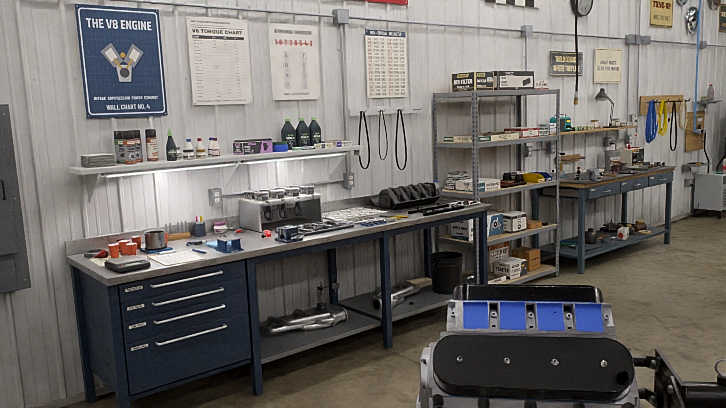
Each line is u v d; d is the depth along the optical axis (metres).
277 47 4.522
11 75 3.492
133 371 3.333
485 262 5.119
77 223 3.789
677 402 1.608
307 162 4.808
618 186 6.493
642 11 7.762
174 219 4.175
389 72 5.217
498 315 1.944
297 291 4.861
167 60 4.042
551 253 6.519
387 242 4.411
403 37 5.279
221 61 4.258
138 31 3.889
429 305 4.846
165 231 4.101
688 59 8.626
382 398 3.762
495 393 1.518
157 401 3.841
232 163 4.110
